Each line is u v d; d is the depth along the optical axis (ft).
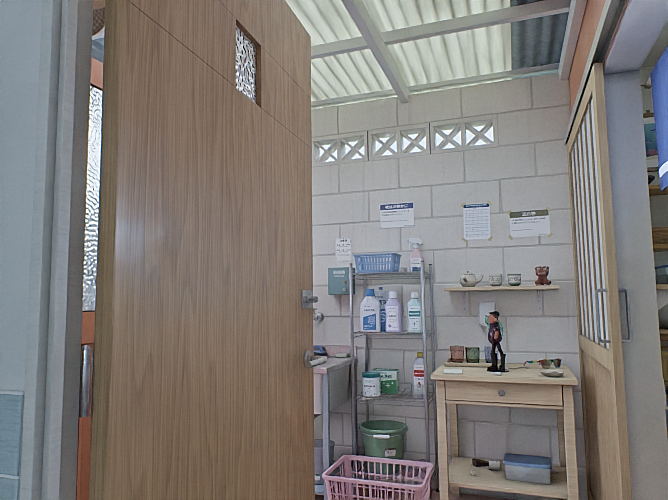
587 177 7.067
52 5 2.184
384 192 10.509
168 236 2.657
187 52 2.899
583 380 8.607
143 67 2.521
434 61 9.669
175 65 2.782
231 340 3.240
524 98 9.722
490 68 9.939
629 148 6.052
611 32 5.503
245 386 3.392
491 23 8.079
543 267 8.967
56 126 2.173
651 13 4.871
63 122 2.165
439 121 10.262
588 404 8.244
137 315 2.402
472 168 9.940
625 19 4.970
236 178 3.395
